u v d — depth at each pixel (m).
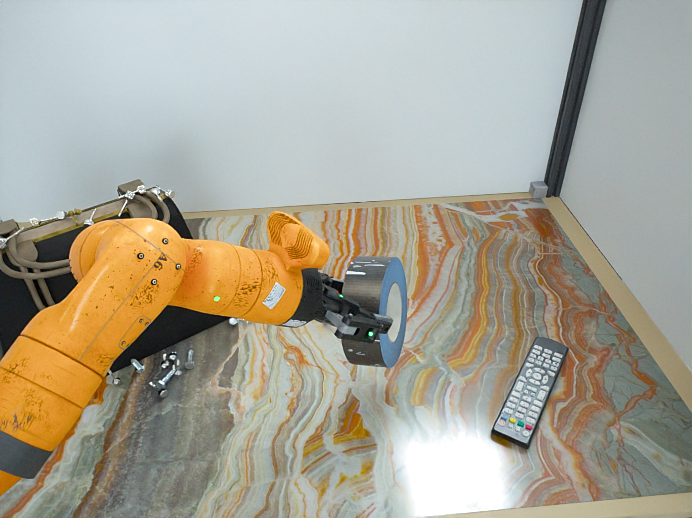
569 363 0.879
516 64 1.112
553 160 1.216
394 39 1.064
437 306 0.987
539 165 1.249
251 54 1.058
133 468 0.747
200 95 1.094
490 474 0.732
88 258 0.464
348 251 1.119
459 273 1.058
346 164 1.208
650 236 0.942
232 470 0.743
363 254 1.110
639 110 0.950
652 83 0.910
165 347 0.915
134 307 0.452
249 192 1.227
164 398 0.838
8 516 0.698
